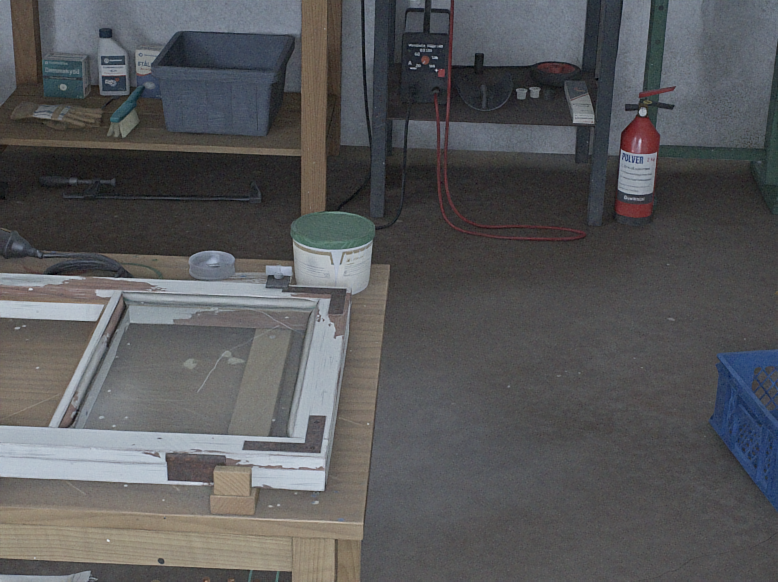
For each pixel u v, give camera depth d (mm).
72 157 4916
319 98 4338
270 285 1944
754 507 3142
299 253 2073
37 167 4826
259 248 4289
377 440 3349
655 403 3532
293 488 1595
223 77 4428
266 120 4502
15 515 1599
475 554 2966
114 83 4830
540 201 4668
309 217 2121
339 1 4788
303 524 1588
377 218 4512
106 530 1651
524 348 3769
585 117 4391
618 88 4970
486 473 3236
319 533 1592
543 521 3076
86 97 4822
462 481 3205
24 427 1619
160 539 1652
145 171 4818
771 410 3462
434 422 3427
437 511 3099
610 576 2911
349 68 4981
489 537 3020
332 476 1666
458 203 4636
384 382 3591
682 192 4768
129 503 1607
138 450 1585
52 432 1611
